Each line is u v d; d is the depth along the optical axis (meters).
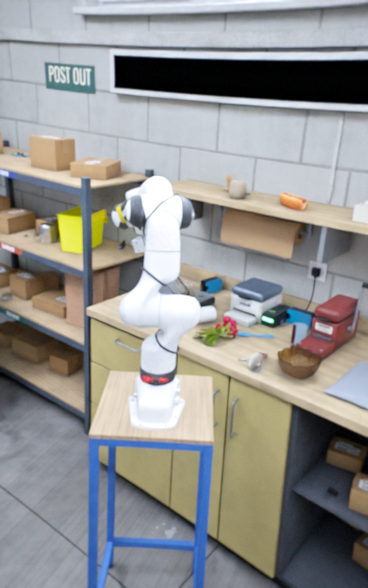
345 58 2.139
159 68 2.691
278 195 2.500
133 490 2.712
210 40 2.508
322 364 2.112
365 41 2.105
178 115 2.755
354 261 2.360
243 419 2.089
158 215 1.712
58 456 2.923
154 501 2.652
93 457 1.704
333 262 2.421
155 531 2.490
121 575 2.285
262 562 2.209
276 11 2.323
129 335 2.388
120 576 2.281
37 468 2.836
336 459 2.198
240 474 2.169
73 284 3.033
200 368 2.166
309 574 2.208
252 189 2.589
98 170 2.771
